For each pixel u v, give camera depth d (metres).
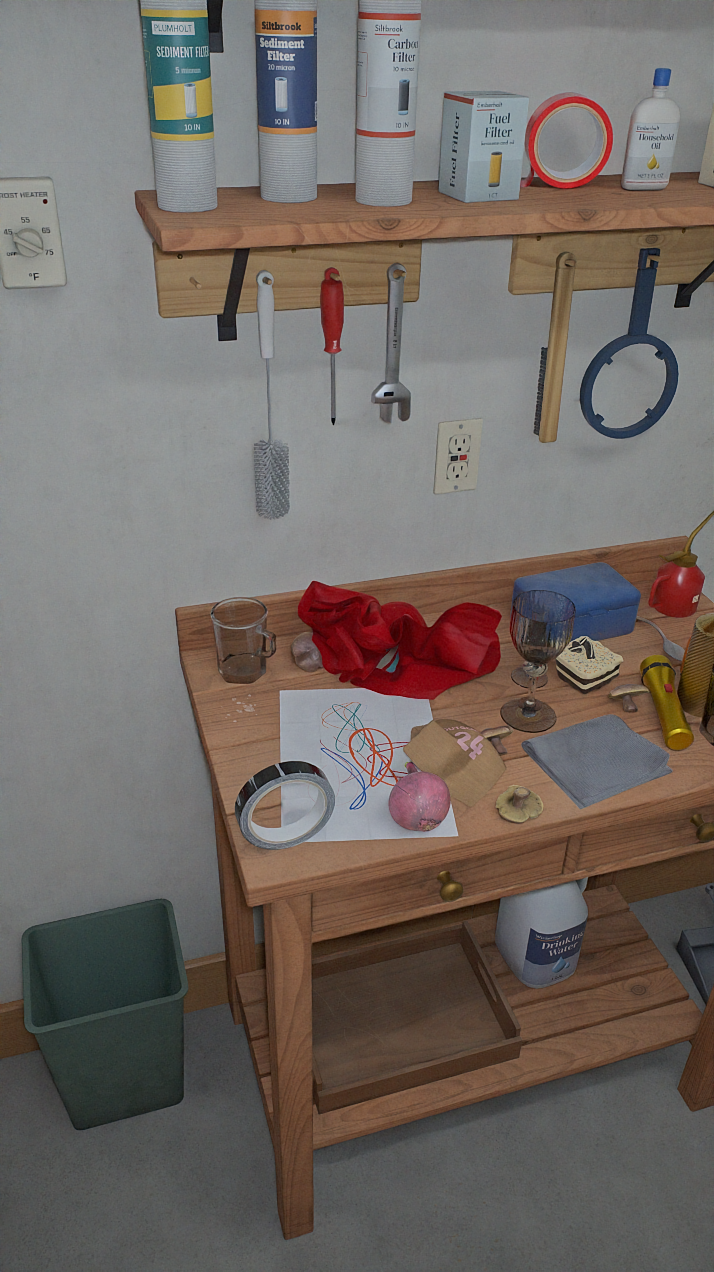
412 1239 1.609
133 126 1.109
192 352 1.266
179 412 1.303
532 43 1.187
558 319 1.337
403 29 1.001
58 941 1.718
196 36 0.963
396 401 1.332
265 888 1.110
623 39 1.216
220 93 1.117
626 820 1.241
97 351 1.230
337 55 1.132
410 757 1.216
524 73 1.203
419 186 1.200
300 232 1.013
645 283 1.351
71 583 1.390
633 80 1.247
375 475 1.442
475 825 1.194
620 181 1.259
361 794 1.234
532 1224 1.632
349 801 1.223
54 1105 1.786
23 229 1.105
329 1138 1.582
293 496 1.420
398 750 1.305
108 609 1.430
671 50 1.241
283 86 1.034
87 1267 1.564
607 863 1.329
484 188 1.118
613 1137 1.757
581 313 1.400
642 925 2.153
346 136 1.181
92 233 1.156
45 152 1.097
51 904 1.707
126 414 1.283
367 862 1.141
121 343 1.233
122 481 1.331
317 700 1.391
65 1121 1.761
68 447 1.284
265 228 1.001
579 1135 1.759
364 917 1.232
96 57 1.064
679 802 1.253
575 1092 1.827
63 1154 1.712
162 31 0.952
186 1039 1.901
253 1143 1.735
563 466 1.533
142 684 1.517
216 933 1.873
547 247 1.313
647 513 1.634
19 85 1.056
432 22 1.143
